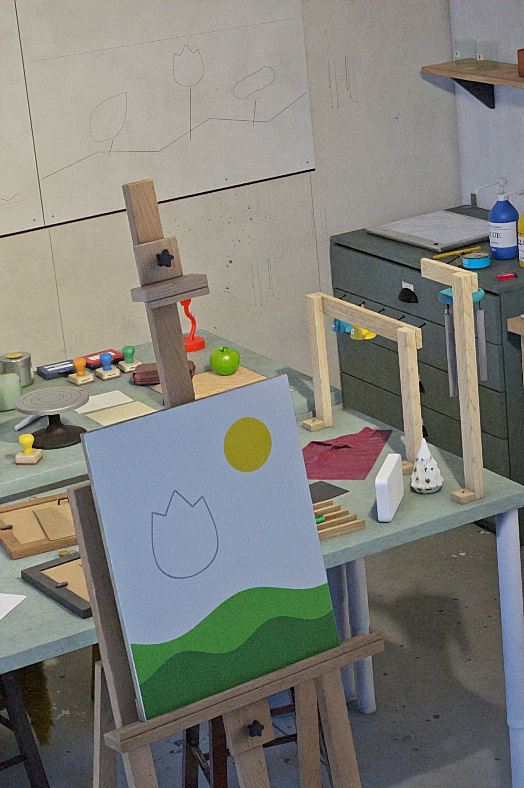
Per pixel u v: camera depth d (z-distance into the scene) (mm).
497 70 6132
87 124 5910
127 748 3125
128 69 5935
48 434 4590
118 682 3205
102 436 3115
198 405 3207
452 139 6608
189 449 3201
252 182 6250
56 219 5933
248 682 3244
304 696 3549
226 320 6329
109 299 6096
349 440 4513
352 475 4322
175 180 6106
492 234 5898
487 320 5686
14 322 5952
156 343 3186
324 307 4552
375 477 4300
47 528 4133
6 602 3834
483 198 6565
